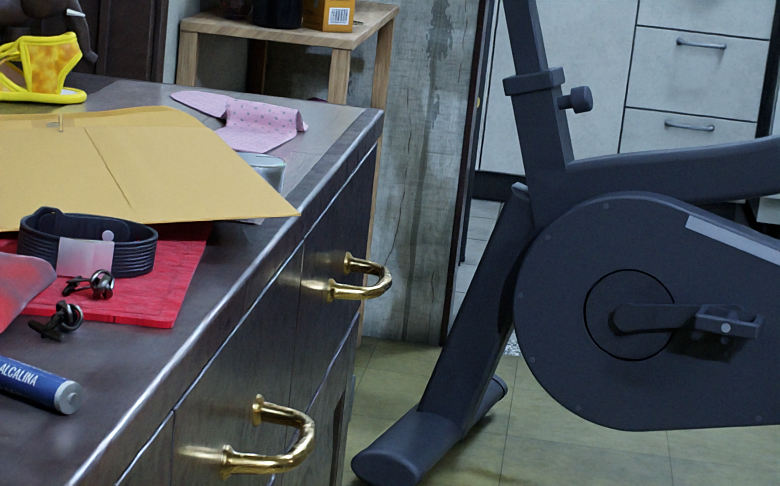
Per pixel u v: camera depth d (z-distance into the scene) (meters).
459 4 3.623
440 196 3.713
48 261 0.954
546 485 3.017
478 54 3.636
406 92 3.674
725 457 3.259
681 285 2.830
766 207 5.216
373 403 3.353
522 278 2.914
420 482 2.969
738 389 2.831
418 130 3.688
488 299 3.009
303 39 2.897
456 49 3.643
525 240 2.969
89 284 0.949
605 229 2.854
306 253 1.276
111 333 0.880
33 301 0.906
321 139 1.481
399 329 3.784
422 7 3.633
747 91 5.185
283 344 1.218
